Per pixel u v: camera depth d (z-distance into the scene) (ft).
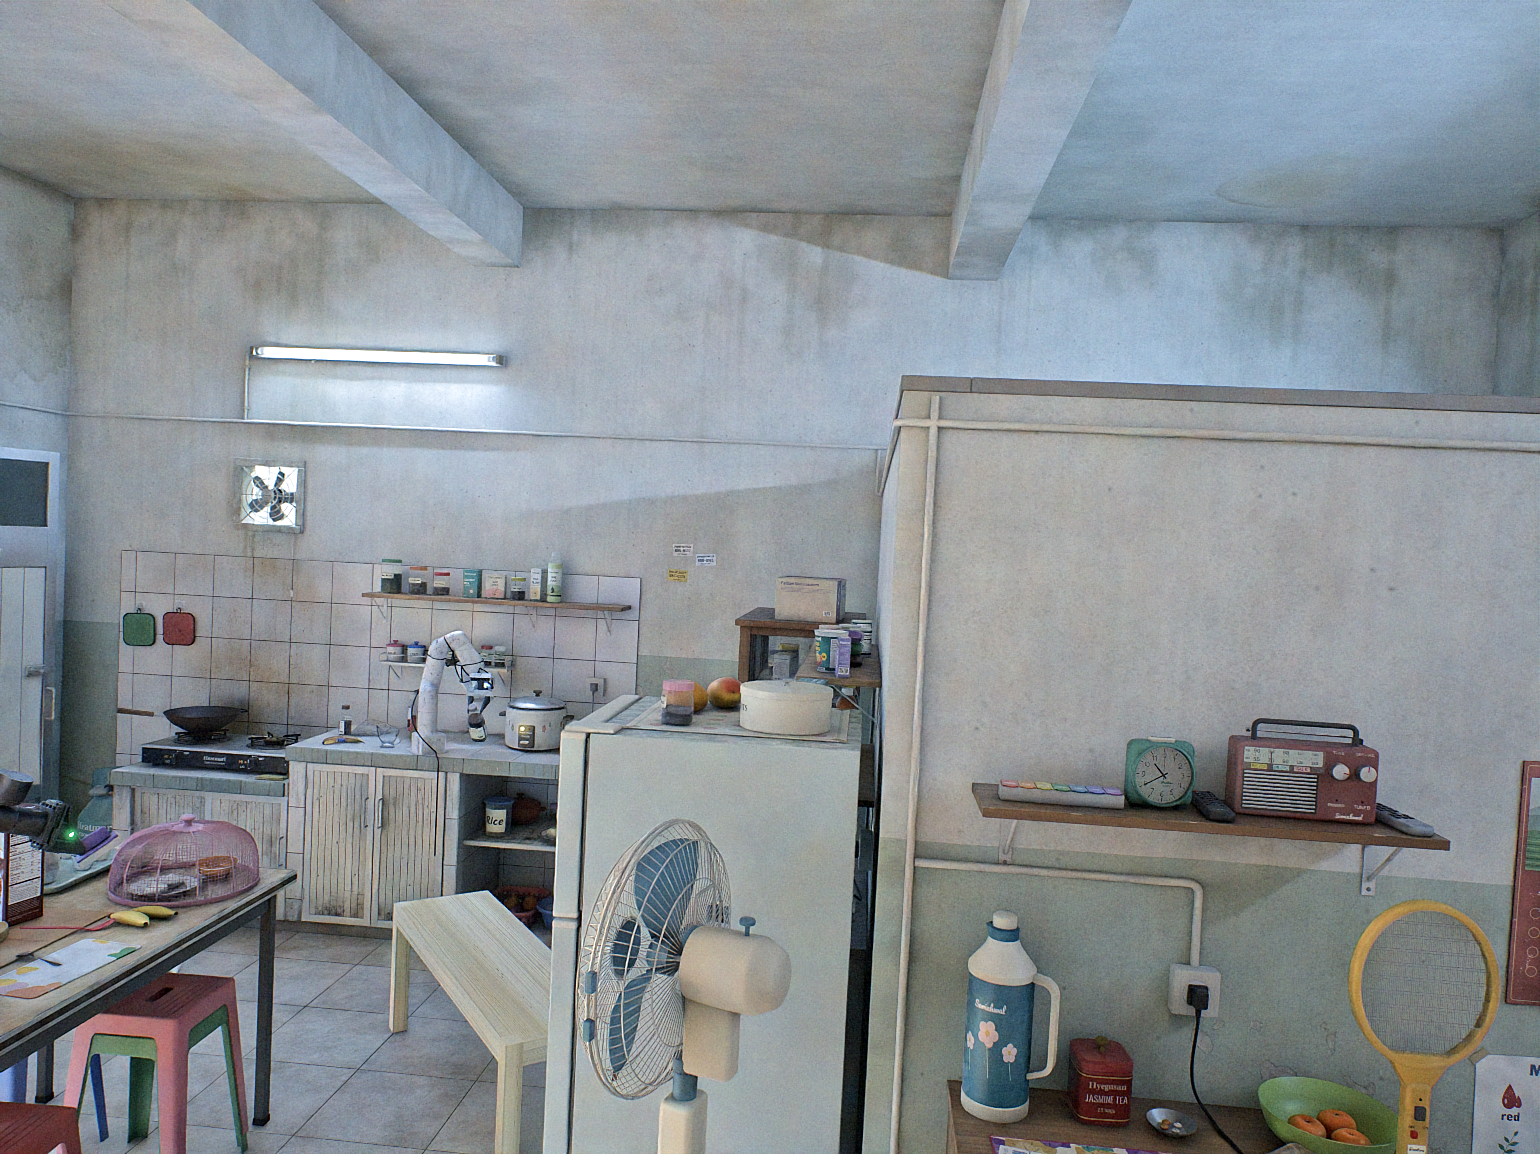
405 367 16.703
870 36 10.375
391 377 16.729
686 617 16.419
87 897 9.497
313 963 14.277
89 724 17.374
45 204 16.536
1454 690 6.463
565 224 16.401
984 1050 6.341
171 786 15.248
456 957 11.032
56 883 9.772
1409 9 9.382
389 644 16.515
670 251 16.266
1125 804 6.338
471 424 16.635
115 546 17.237
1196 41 10.150
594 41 10.773
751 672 13.420
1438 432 6.426
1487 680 6.444
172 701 17.203
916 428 6.709
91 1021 9.056
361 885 15.105
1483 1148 6.526
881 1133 6.868
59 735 17.412
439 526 16.733
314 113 10.621
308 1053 11.868
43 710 16.142
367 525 16.839
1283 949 6.603
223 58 9.444
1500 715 6.444
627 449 16.422
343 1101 10.926
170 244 16.993
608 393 16.422
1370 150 12.570
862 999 8.789
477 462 16.645
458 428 16.656
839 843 6.901
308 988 13.509
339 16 10.511
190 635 17.081
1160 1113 6.441
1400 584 6.473
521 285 16.494
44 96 12.950
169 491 17.123
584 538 16.527
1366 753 6.105
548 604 15.939
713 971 5.414
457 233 14.726
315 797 15.127
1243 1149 6.162
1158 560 6.599
